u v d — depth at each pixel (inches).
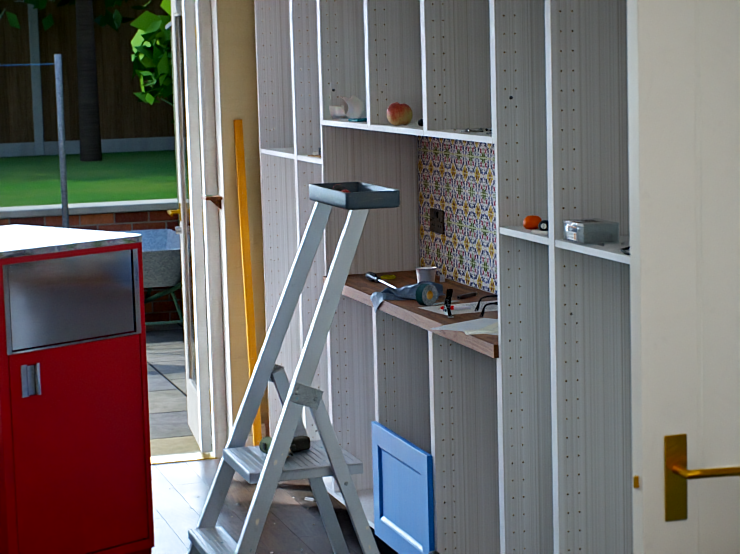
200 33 310.50
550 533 208.59
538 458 207.18
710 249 124.88
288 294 177.55
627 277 190.65
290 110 307.97
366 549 168.36
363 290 254.75
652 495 124.94
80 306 243.99
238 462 170.88
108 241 246.36
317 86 284.52
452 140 259.18
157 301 481.93
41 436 240.53
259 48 305.33
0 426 236.30
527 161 202.98
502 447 205.90
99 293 246.13
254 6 305.02
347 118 270.09
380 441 248.21
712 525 126.61
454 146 258.53
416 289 244.35
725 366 126.18
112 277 247.53
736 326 126.11
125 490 251.20
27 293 237.75
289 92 307.59
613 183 189.07
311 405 165.80
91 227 474.71
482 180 248.61
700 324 124.90
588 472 191.75
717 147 124.22
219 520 276.71
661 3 121.29
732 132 124.45
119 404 249.51
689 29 122.10
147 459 253.65
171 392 383.45
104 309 246.90
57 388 241.89
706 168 124.14
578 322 189.61
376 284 260.88
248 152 310.63
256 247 312.79
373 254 274.22
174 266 441.07
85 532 246.72
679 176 123.02
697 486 125.93
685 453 125.15
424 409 253.16
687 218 123.53
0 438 236.59
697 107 123.11
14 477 238.11
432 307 235.95
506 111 201.65
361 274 273.07
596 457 191.83
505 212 202.88
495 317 225.72
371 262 274.27
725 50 123.64
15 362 236.84
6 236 253.21
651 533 125.22
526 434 206.44
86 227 474.35
